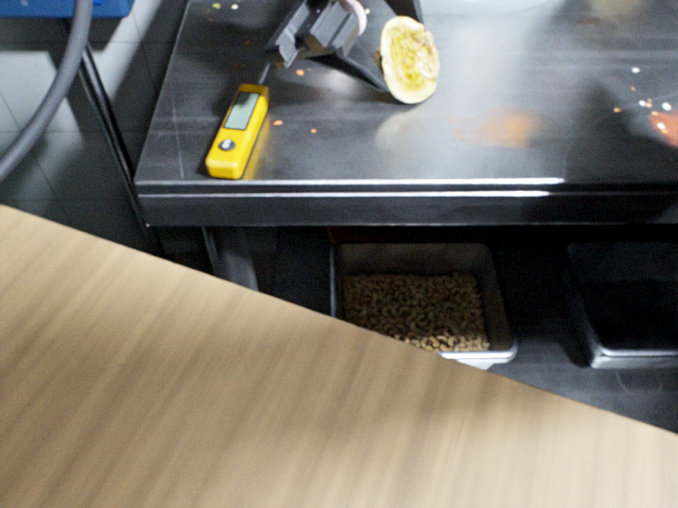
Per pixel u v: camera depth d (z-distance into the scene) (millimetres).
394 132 420
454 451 234
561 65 480
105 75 1061
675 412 983
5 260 294
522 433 239
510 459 232
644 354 941
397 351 263
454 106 441
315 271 1168
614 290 1147
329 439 237
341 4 465
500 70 474
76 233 307
